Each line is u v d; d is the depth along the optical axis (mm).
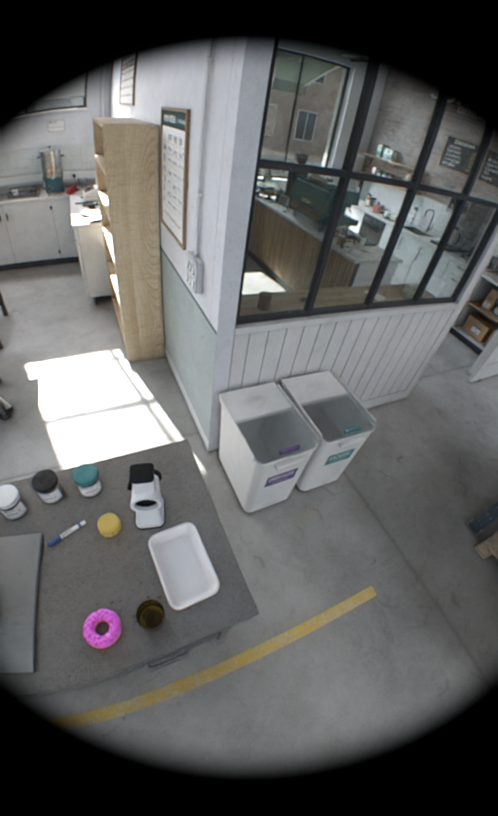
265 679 1466
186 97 1348
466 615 1768
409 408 3048
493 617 1763
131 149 1834
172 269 2193
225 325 1638
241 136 1059
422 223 4777
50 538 1008
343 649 1598
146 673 1416
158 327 2844
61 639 815
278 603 1734
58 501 1101
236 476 2031
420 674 1526
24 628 799
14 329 3105
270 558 1907
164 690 1376
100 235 3100
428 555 2030
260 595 1753
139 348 2915
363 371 2491
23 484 1123
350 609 1749
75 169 3902
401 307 2154
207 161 1301
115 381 2775
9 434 2245
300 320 1828
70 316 3375
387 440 2715
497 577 1955
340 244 3338
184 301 2082
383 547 2040
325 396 2040
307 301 1824
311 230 3662
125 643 839
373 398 2882
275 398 1965
